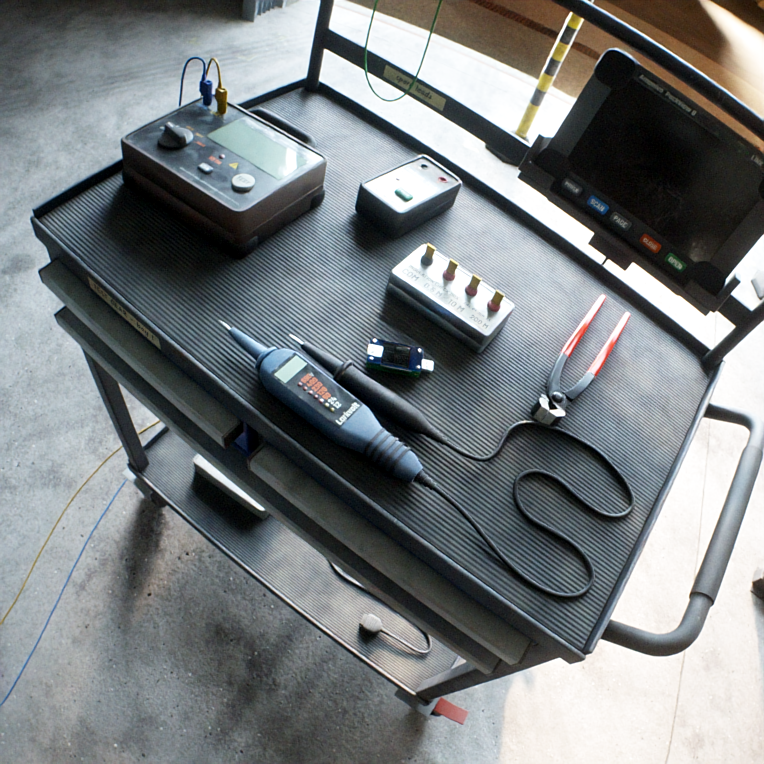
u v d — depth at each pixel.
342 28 2.461
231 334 0.531
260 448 0.550
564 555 0.577
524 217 0.800
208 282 0.565
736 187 0.554
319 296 0.610
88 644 1.021
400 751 1.180
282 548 1.109
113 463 1.210
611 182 0.598
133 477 1.096
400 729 1.202
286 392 0.517
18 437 1.131
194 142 0.563
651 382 0.741
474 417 0.613
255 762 1.056
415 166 0.709
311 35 2.339
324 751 1.121
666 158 0.564
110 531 1.143
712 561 0.611
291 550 1.115
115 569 1.113
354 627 1.094
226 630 1.158
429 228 0.723
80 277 0.531
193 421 0.554
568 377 0.690
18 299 1.266
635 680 1.465
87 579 1.077
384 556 0.550
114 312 0.548
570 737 1.332
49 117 1.567
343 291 0.625
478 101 2.505
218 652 1.130
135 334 0.548
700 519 1.811
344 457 0.537
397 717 1.213
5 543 1.023
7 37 1.666
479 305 0.645
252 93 1.984
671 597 1.626
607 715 1.392
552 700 1.360
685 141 0.548
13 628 0.959
